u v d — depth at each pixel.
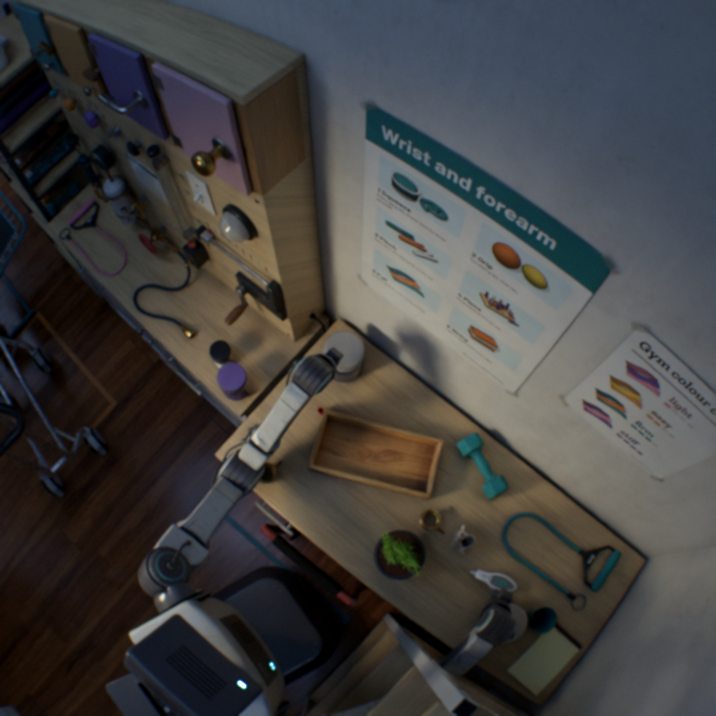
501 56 0.557
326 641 1.789
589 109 0.528
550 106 0.567
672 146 0.476
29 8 0.975
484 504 1.378
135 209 1.531
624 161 0.547
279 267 1.222
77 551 2.113
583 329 0.850
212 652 0.758
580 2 0.419
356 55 0.722
